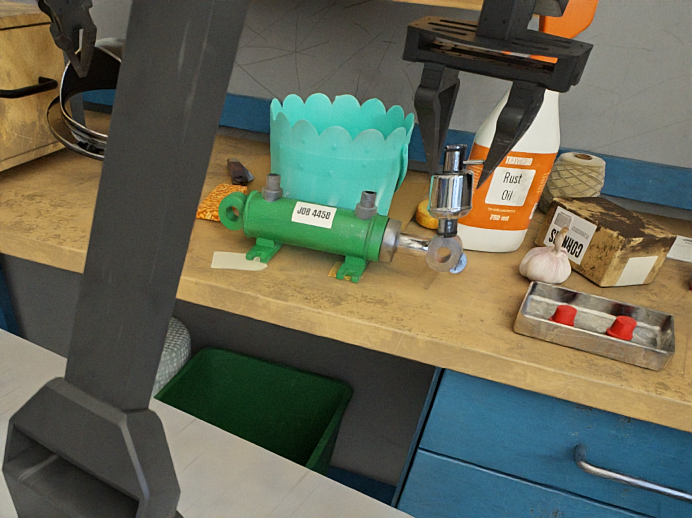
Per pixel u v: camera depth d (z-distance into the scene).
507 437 0.660
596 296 0.633
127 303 0.256
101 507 0.294
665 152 0.876
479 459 0.694
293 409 1.217
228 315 1.369
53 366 0.630
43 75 0.817
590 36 0.825
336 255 0.721
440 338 0.588
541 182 0.700
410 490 0.767
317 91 0.999
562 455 0.648
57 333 1.628
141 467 0.271
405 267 0.708
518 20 0.465
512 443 0.662
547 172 0.695
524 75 0.468
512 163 0.681
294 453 1.292
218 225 0.767
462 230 0.746
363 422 1.422
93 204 0.792
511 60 0.486
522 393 0.618
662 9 0.781
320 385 1.154
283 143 0.717
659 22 0.790
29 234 0.707
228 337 1.411
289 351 1.370
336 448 1.510
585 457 0.616
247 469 0.531
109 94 1.098
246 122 1.037
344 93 0.986
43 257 0.711
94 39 0.698
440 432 0.690
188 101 0.221
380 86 0.959
